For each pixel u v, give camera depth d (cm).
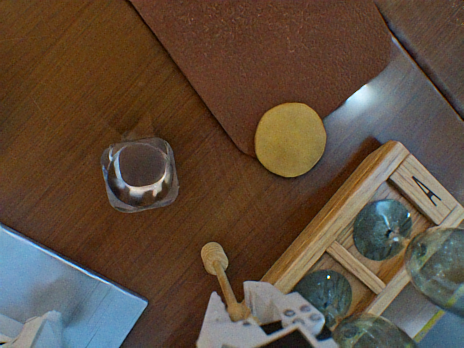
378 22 33.9
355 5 33.2
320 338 20.0
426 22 35.1
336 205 34.9
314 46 33.2
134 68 31.4
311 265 34.4
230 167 34.2
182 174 33.5
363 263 36.4
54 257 31.9
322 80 33.9
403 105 36.1
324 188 36.1
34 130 30.8
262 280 36.1
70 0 29.7
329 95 34.2
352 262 35.0
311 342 16.4
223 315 23.9
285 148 33.7
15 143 30.7
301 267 34.2
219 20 31.5
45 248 32.0
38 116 30.7
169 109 32.4
